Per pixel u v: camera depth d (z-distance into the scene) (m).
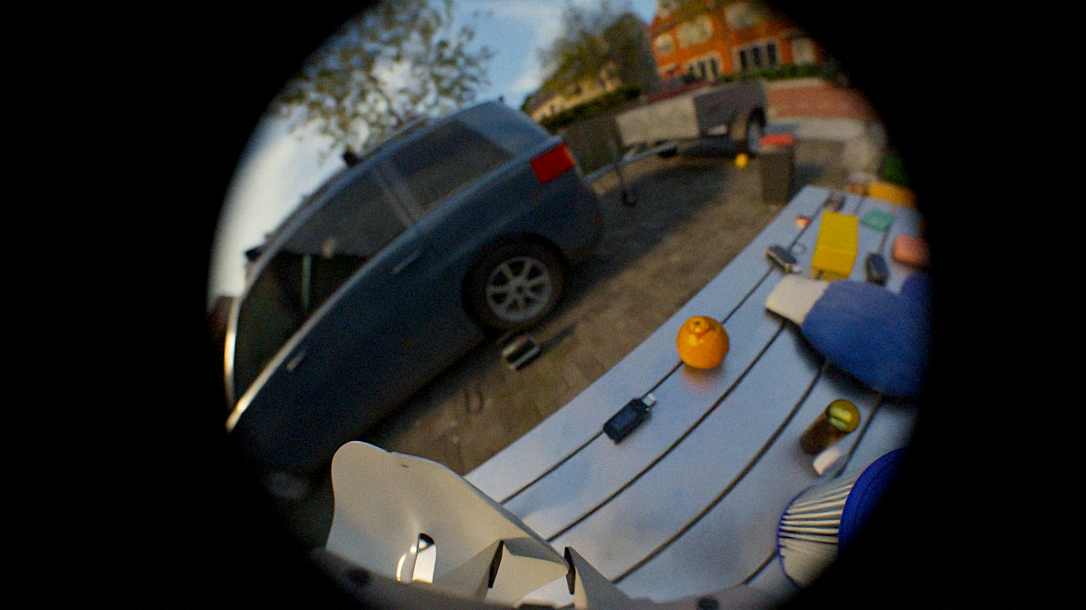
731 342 0.310
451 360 1.516
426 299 1.230
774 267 0.370
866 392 0.179
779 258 0.349
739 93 1.944
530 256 1.438
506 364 1.558
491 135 1.157
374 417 1.384
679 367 0.321
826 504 0.094
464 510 0.110
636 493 0.232
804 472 0.170
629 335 1.314
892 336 0.162
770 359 0.267
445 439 1.299
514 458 0.320
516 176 1.212
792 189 1.602
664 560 0.173
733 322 0.329
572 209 1.423
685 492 0.212
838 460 0.145
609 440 0.289
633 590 0.162
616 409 0.317
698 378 0.297
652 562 0.176
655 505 0.215
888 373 0.152
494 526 0.103
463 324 1.413
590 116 3.716
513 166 1.187
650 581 0.163
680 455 0.242
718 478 0.208
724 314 0.346
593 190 1.531
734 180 2.086
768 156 1.351
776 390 0.239
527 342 1.386
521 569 0.096
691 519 0.192
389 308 1.153
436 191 3.162
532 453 0.316
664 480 0.230
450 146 1.978
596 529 0.218
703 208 1.934
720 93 1.844
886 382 0.152
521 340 1.397
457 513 0.111
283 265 1.356
